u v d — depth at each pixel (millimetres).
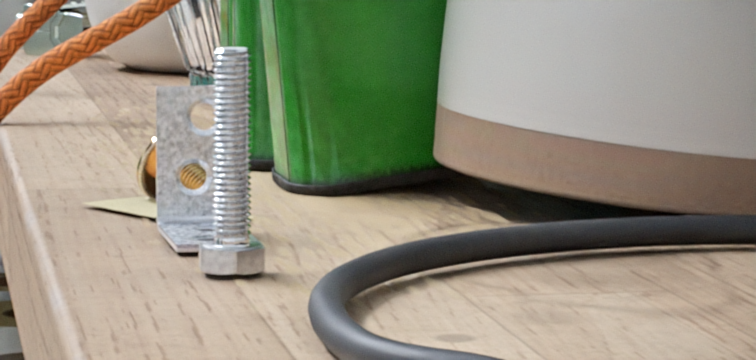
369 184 567
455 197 571
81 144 677
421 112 569
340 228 518
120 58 928
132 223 523
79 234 506
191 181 544
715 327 406
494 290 441
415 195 574
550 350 385
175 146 504
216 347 385
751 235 490
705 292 441
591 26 509
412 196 572
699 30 504
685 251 490
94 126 726
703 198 510
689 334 400
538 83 517
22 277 552
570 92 513
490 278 455
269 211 544
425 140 571
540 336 397
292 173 570
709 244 491
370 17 559
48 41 1009
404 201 559
